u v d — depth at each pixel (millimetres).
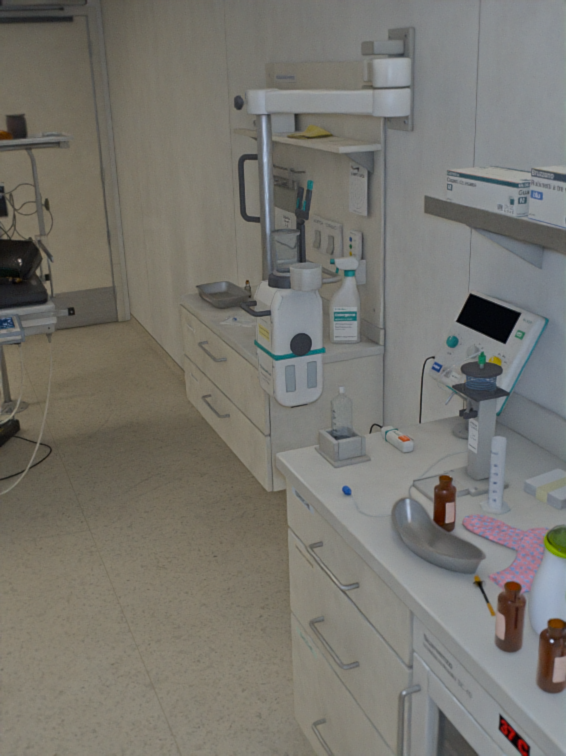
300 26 2817
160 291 5253
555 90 1750
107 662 2678
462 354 2012
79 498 3703
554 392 1914
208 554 3249
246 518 3494
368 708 1753
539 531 1589
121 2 4998
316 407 2610
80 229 5907
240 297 3074
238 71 3412
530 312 1879
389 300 2560
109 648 2742
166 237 4903
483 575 1488
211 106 3790
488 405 1737
